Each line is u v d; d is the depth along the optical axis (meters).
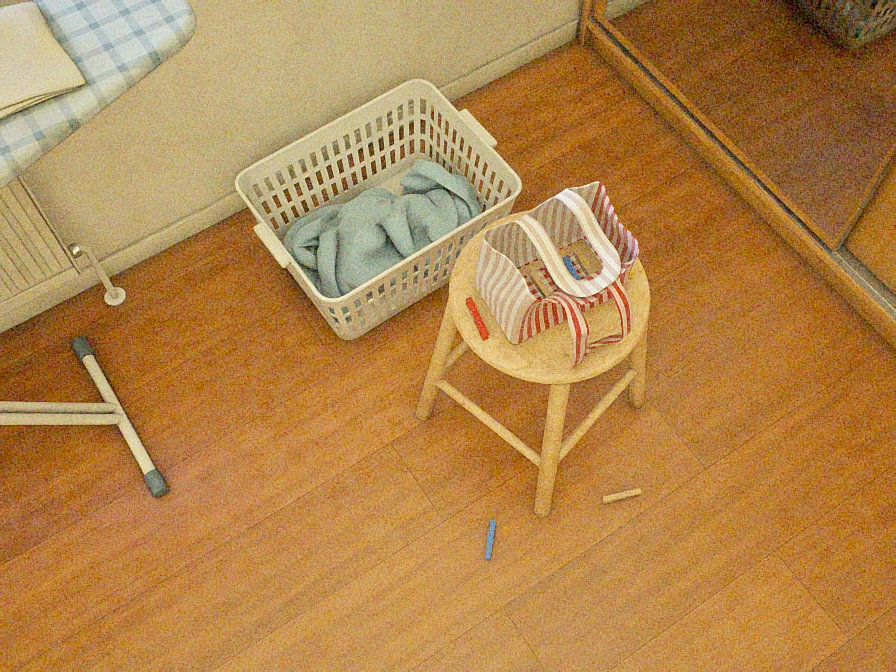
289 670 1.711
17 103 1.166
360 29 1.970
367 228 1.994
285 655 1.723
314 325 2.036
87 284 2.071
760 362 1.985
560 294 1.424
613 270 1.415
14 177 1.151
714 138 2.142
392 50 2.073
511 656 1.718
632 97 2.320
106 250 2.038
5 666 1.720
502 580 1.781
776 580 1.777
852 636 1.729
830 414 1.930
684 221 2.150
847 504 1.843
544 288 1.531
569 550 1.806
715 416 1.930
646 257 2.107
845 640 1.726
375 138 2.097
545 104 2.312
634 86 2.325
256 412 1.944
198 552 1.812
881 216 1.866
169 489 1.870
